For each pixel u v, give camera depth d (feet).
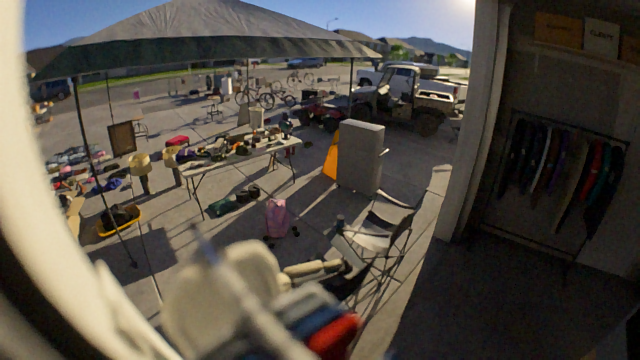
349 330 1.567
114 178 10.592
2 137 0.372
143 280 5.481
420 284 6.797
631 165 4.613
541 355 3.394
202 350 1.118
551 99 6.639
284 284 4.041
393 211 10.800
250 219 9.623
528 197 7.754
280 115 25.737
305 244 8.552
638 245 4.167
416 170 14.895
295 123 23.207
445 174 14.426
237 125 21.496
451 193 8.304
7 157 0.397
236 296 1.296
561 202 6.132
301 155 16.302
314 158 15.968
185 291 1.587
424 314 5.668
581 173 5.225
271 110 27.669
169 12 7.215
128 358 0.732
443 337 4.833
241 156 9.972
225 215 9.641
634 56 3.558
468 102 7.302
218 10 9.303
